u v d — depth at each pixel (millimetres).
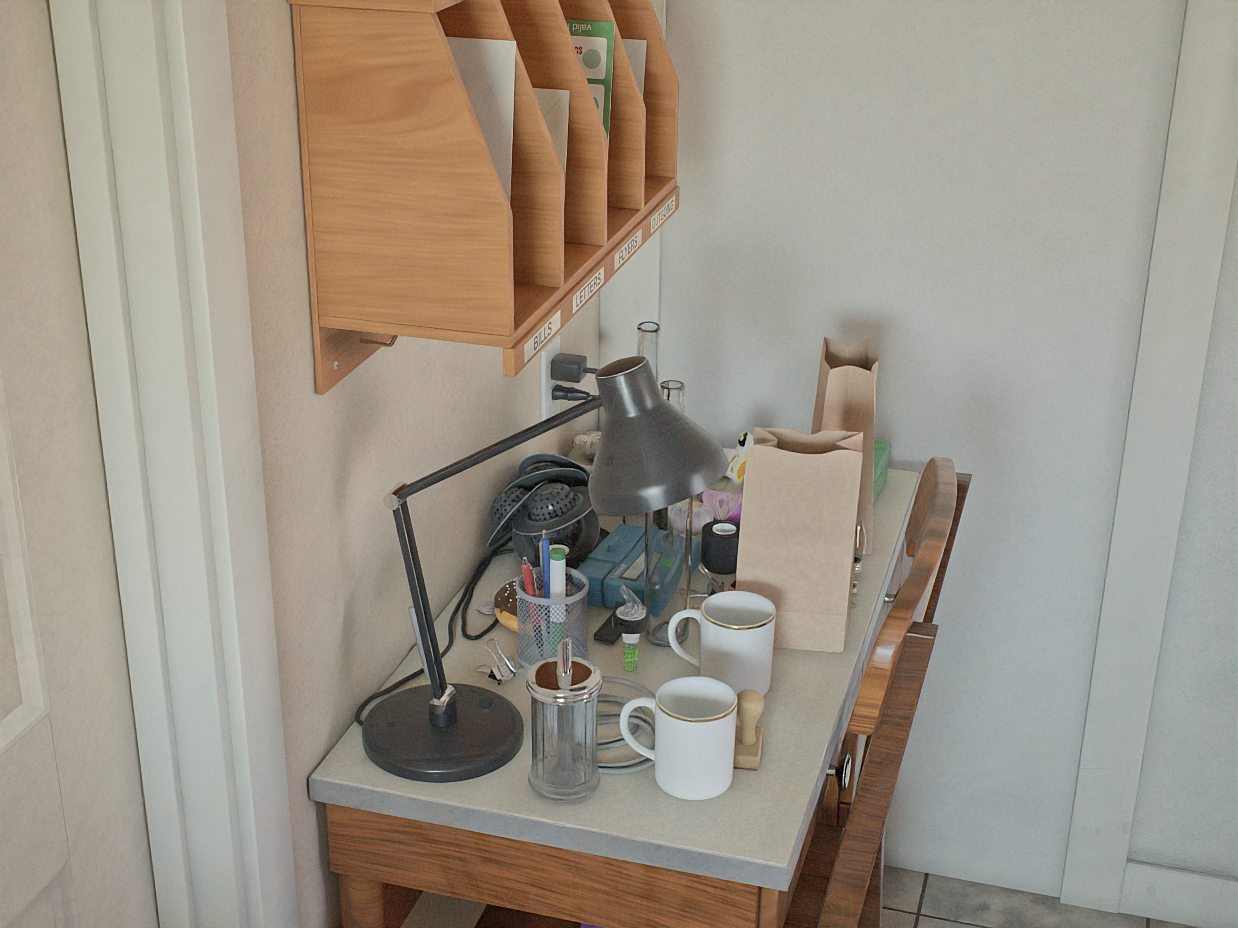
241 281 1475
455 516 2106
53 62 1346
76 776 1509
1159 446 2428
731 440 2627
